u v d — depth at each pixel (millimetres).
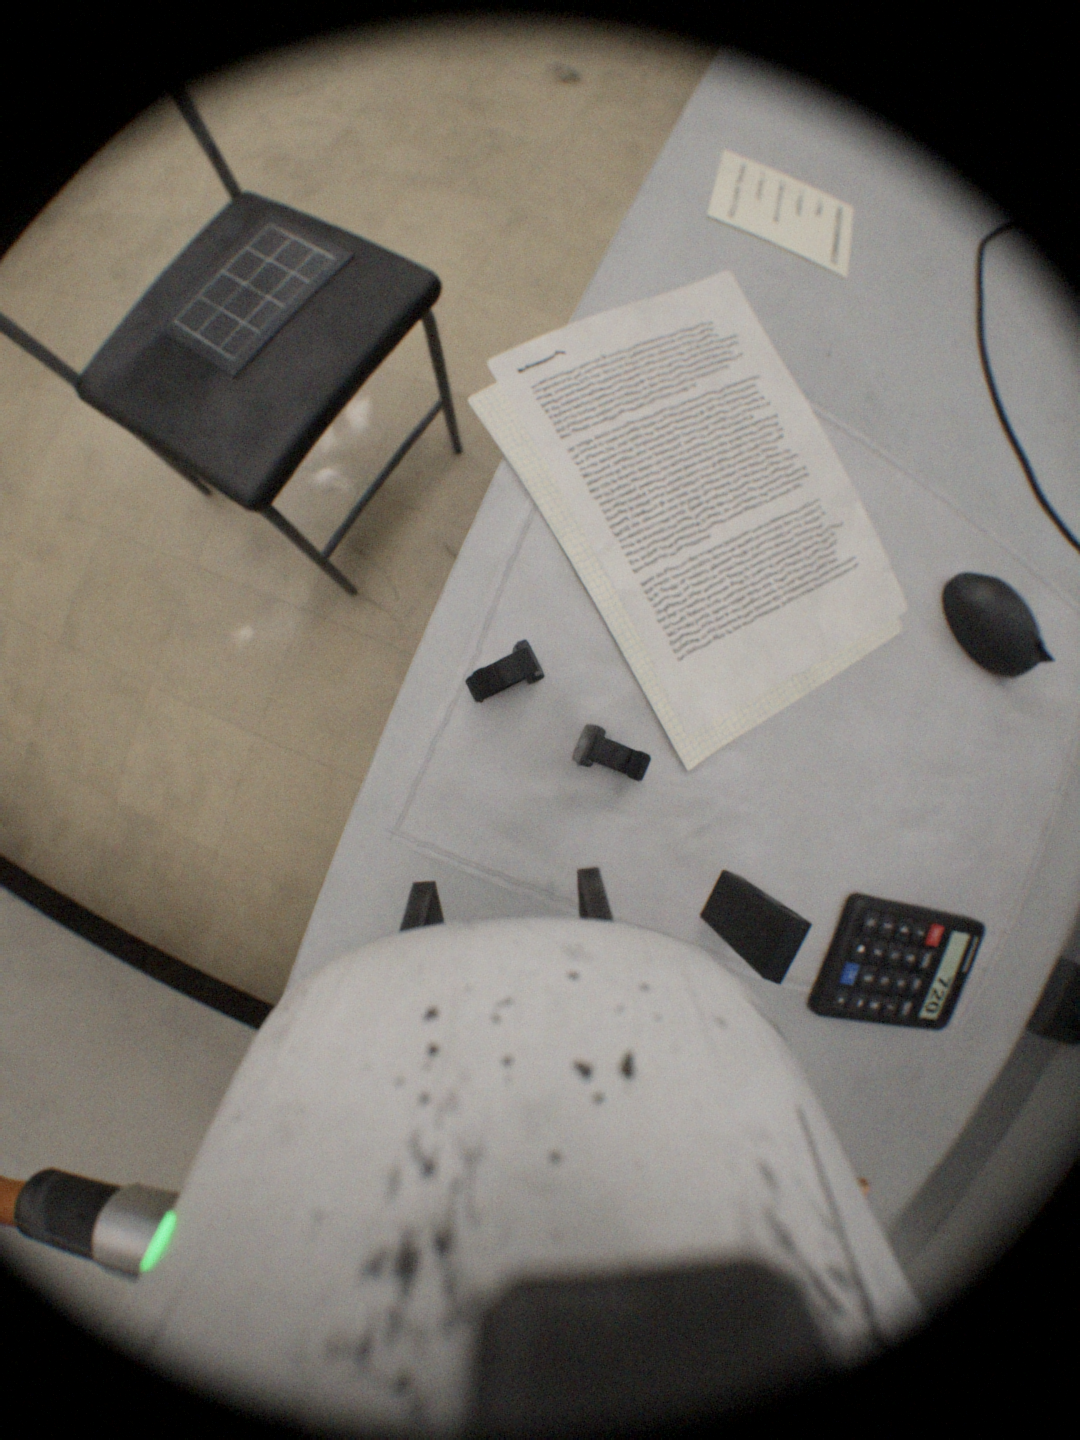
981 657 301
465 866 311
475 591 302
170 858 1044
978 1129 342
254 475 533
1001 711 316
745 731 310
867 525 304
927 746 316
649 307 292
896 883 321
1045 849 326
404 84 936
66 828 1033
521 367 295
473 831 310
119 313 961
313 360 527
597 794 311
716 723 309
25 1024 674
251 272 513
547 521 296
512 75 942
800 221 290
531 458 297
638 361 294
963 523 307
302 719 1036
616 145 967
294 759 1040
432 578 1027
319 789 1045
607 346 293
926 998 308
